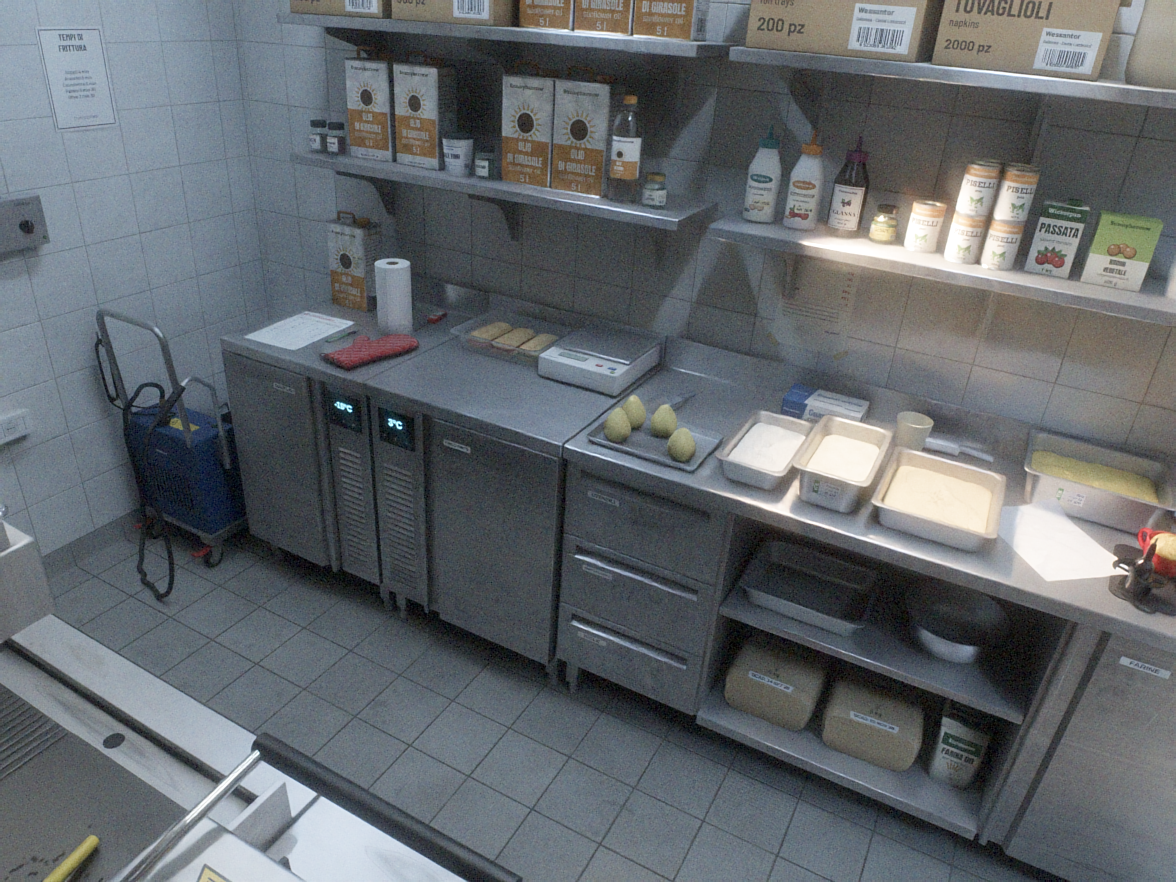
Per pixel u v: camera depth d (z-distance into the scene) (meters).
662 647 2.233
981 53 1.662
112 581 2.900
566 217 2.591
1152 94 1.533
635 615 2.235
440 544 2.468
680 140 2.320
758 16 1.836
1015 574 1.709
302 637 2.713
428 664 2.640
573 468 2.136
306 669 2.586
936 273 1.850
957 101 1.956
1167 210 1.838
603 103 2.162
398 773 2.261
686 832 2.150
